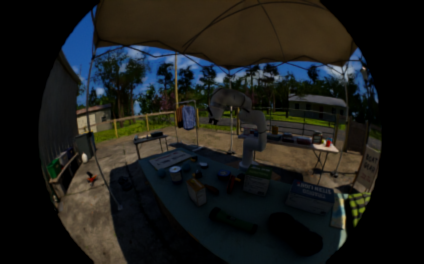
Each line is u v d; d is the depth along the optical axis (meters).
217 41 1.476
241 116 0.641
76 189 0.713
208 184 0.599
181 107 3.252
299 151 2.534
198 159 0.940
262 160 2.377
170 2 0.484
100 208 0.739
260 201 0.421
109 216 0.702
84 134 1.973
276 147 3.083
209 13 0.843
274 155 2.554
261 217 0.328
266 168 0.505
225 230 0.297
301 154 2.327
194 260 0.483
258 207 0.387
